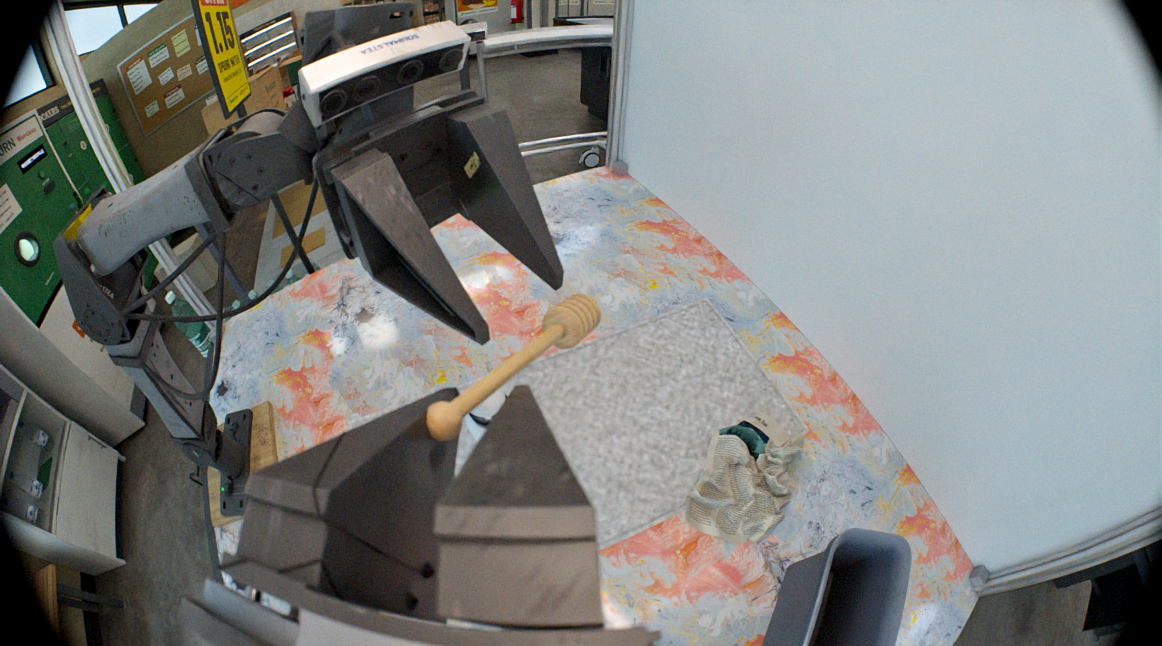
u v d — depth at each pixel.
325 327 0.593
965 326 0.314
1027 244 0.199
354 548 0.055
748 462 0.466
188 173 0.131
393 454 0.082
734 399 0.534
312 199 0.253
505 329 0.607
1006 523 0.243
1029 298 0.211
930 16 0.188
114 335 0.137
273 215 1.728
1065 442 0.162
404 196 0.147
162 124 1.348
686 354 0.582
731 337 0.604
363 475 0.066
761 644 0.307
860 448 0.475
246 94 0.482
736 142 0.579
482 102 0.183
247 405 0.474
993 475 0.279
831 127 0.405
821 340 0.580
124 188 0.243
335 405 0.500
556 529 0.051
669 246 0.743
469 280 0.671
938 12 0.175
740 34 0.447
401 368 0.552
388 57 0.132
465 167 0.186
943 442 0.372
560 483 0.062
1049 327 0.188
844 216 0.453
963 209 0.272
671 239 0.757
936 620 0.256
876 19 0.252
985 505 0.288
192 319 0.209
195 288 0.478
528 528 0.051
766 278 0.654
